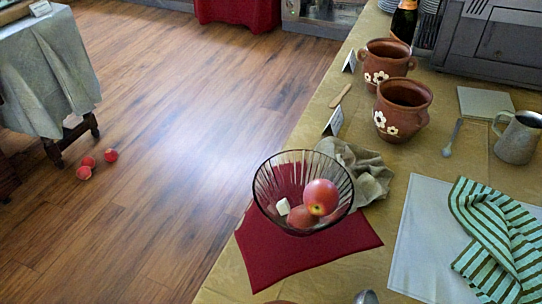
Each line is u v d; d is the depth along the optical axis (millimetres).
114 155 2079
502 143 978
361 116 1134
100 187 1968
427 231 826
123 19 3532
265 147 2180
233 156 2128
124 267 1622
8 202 1893
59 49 1768
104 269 1616
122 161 2110
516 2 1079
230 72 2793
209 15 3311
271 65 2859
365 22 1620
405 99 1065
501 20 1121
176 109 2464
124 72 2820
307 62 2885
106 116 2421
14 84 1619
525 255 764
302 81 2689
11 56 1576
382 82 1013
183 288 1549
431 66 1294
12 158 2141
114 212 1845
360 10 2985
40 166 2089
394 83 1034
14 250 1691
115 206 1872
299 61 2898
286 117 2384
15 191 1954
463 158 995
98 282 1572
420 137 1060
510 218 846
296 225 765
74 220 1811
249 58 2943
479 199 870
